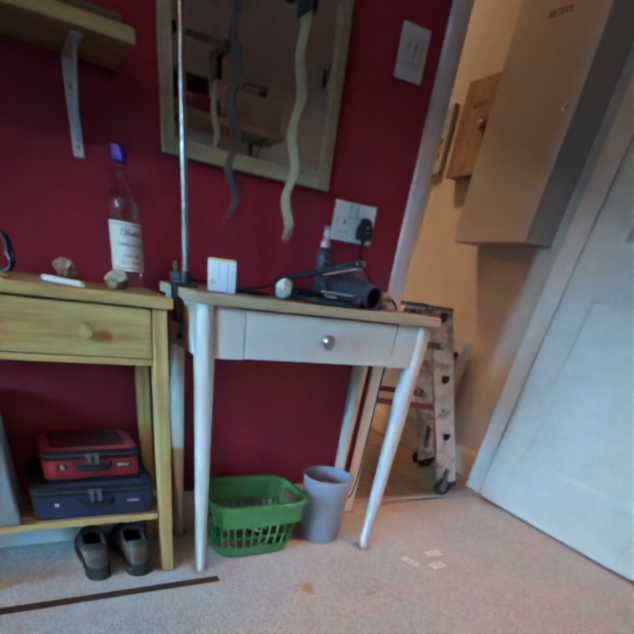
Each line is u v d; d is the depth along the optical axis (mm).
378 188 1311
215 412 1504
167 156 1090
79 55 936
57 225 1082
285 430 1650
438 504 2183
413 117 1249
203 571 1481
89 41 865
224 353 1102
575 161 1802
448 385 2003
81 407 1330
